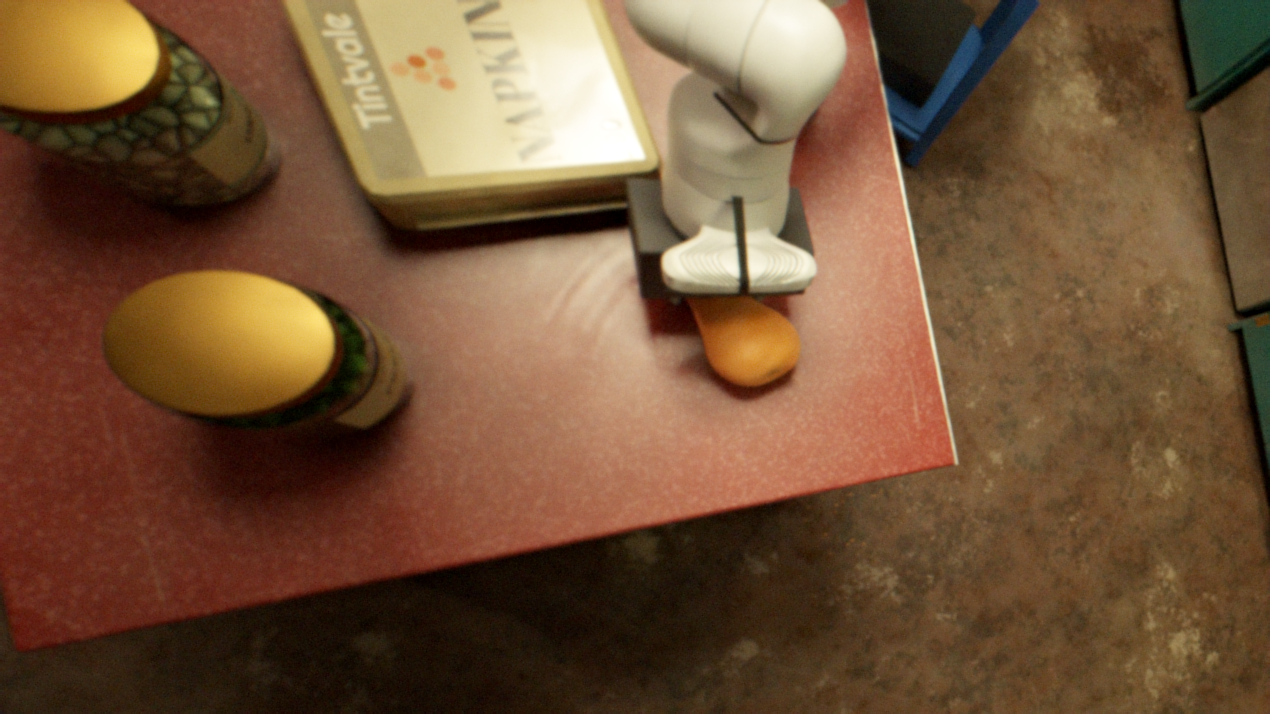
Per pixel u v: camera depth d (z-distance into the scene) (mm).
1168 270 2069
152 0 510
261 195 529
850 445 731
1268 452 2080
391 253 564
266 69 537
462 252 586
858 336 745
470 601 1217
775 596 1460
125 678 1019
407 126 515
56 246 478
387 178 507
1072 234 1910
